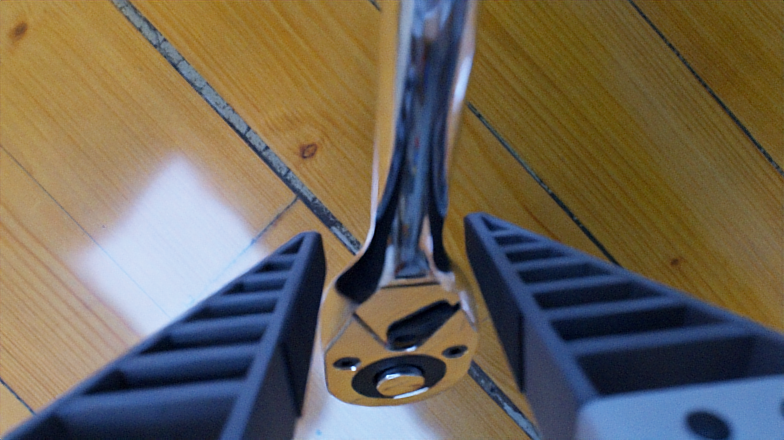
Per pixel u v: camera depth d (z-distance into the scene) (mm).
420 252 105
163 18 246
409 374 137
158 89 248
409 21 69
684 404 55
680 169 252
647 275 255
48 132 248
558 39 248
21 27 245
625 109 250
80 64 247
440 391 155
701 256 255
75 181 250
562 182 252
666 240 254
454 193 252
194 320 89
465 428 259
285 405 77
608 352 66
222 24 246
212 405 66
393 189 92
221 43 247
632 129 251
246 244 252
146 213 251
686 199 253
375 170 95
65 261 252
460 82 77
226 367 75
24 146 249
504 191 252
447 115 80
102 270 252
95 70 247
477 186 252
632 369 67
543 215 253
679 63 249
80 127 248
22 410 256
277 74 248
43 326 254
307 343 95
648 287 81
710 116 251
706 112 251
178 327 85
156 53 247
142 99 248
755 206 254
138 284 253
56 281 253
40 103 247
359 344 126
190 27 246
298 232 252
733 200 253
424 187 91
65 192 250
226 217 252
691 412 53
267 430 67
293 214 252
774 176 253
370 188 251
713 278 256
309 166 250
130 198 251
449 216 253
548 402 70
